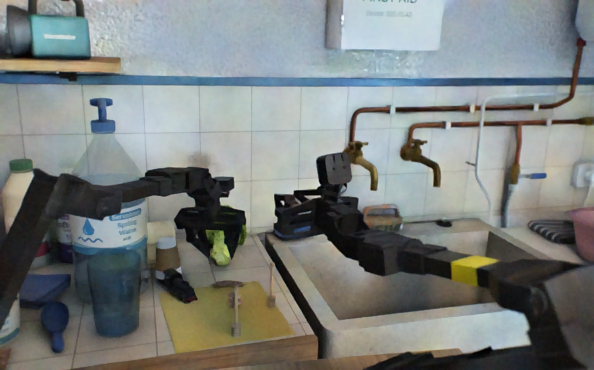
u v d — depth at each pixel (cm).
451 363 64.1
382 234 75.2
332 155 80.8
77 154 149.9
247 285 136.3
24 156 146.3
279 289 135.0
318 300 130.2
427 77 175.2
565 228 190.0
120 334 113.9
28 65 121.4
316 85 163.8
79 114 147.4
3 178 146.3
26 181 137.8
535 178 186.9
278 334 115.1
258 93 159.6
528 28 181.0
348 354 119.7
